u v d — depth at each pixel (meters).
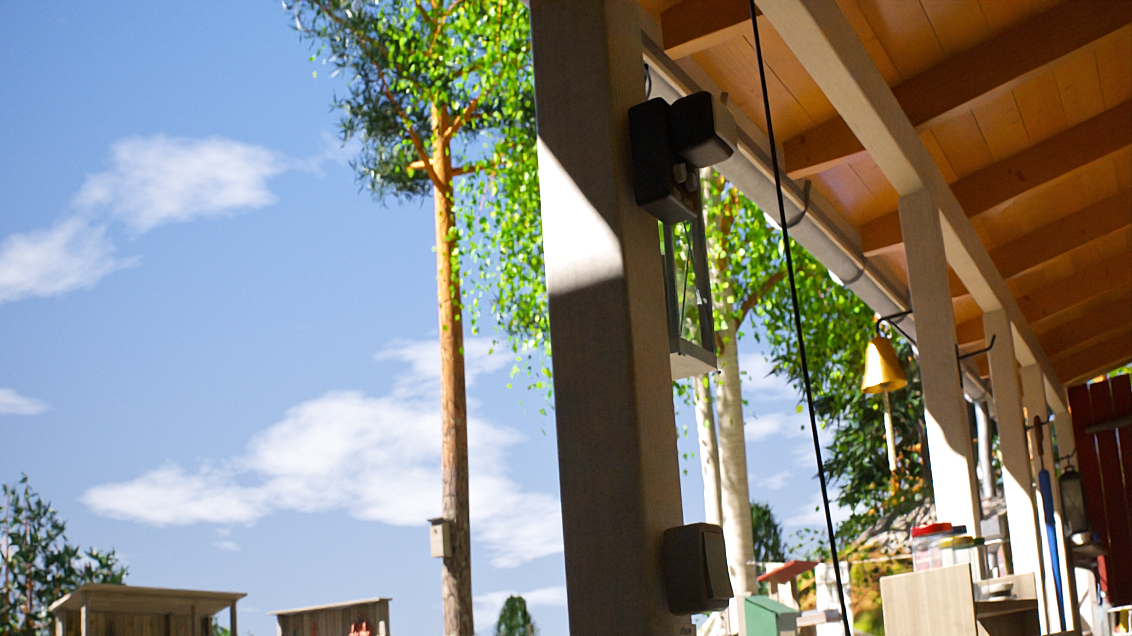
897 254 3.858
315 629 11.654
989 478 5.733
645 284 1.069
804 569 5.199
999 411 3.716
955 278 4.107
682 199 1.057
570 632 1.006
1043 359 4.930
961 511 2.523
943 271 2.647
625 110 1.097
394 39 12.307
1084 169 3.227
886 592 1.711
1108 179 3.687
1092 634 5.544
